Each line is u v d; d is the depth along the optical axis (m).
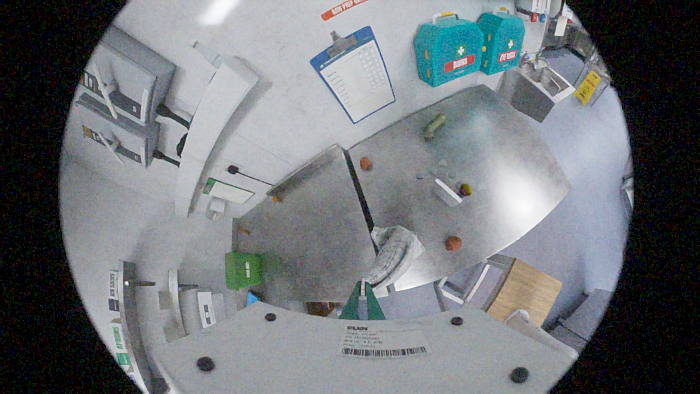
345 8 0.193
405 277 0.393
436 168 0.445
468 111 0.435
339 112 0.525
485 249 0.291
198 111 0.242
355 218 0.530
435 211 0.417
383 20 0.232
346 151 0.756
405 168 0.519
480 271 0.746
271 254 0.727
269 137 0.530
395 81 0.440
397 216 0.478
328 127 0.580
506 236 0.262
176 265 0.468
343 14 0.210
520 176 0.272
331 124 0.569
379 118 0.599
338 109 0.511
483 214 0.327
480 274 0.672
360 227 0.507
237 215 1.072
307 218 0.652
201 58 0.171
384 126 0.652
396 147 0.567
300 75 0.353
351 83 0.414
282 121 0.486
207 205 0.784
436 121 0.455
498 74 0.365
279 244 0.699
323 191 0.655
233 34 0.167
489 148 0.361
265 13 0.155
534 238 0.521
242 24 0.155
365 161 0.573
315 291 0.503
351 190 0.579
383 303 1.055
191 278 0.526
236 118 0.397
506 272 0.245
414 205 0.460
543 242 0.443
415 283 0.370
